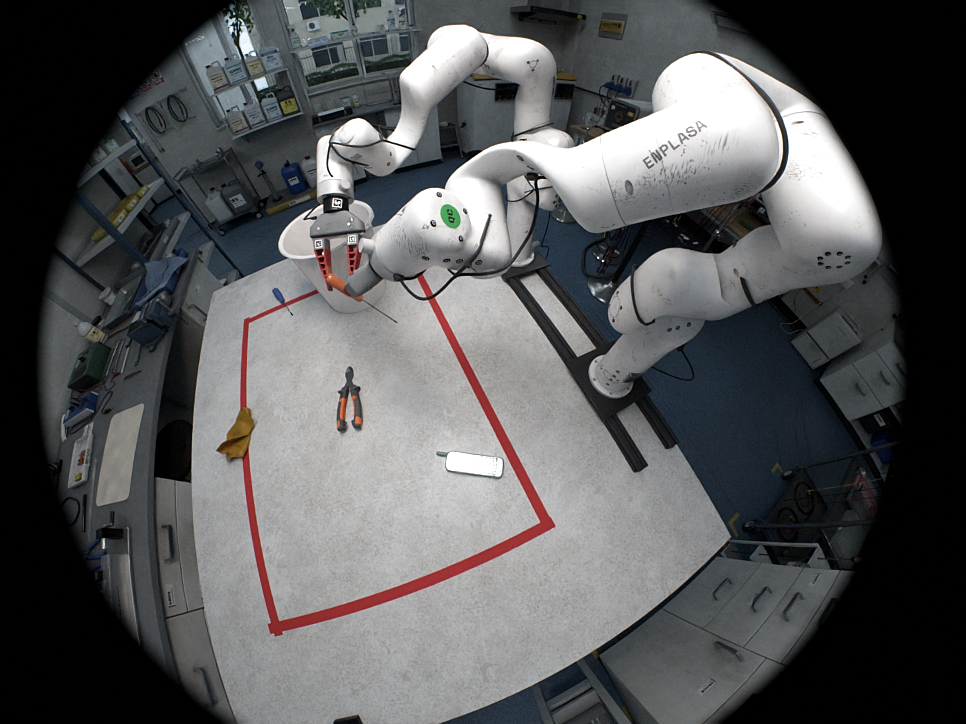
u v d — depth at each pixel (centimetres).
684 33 143.0
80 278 77.7
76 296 74.9
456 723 76.3
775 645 40.8
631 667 68.9
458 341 75.1
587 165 17.7
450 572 47.8
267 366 71.8
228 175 240.6
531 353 73.0
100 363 71.3
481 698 35.1
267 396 67.0
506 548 50.1
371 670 37.4
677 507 52.0
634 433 61.4
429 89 35.0
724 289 26.5
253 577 44.8
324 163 41.0
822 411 143.1
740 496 121.4
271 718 29.3
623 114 166.4
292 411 65.0
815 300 159.1
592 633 40.7
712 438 140.3
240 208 255.8
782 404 148.5
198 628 46.4
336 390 68.0
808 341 158.8
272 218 271.5
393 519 53.0
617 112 168.9
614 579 45.8
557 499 54.7
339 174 42.3
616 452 59.3
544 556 49.1
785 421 141.9
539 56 33.2
